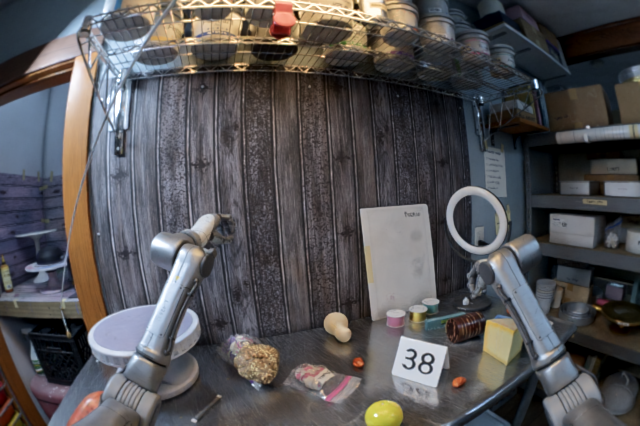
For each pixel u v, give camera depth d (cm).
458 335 71.3
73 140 61.0
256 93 83.7
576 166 133.5
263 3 47.7
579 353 113.0
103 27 39.6
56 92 113.4
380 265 99.3
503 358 58.5
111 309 70.3
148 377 37.3
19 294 70.7
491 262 48.2
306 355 76.2
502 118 111.7
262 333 89.6
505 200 130.9
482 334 75.8
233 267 85.1
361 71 96.5
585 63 143.0
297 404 54.2
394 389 57.4
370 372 65.7
